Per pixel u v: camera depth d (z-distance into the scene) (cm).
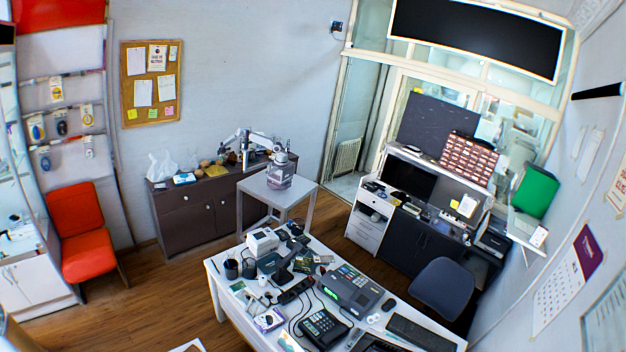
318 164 378.2
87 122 127.2
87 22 100.4
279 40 233.5
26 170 96.1
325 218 318.5
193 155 219.1
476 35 190.3
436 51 559.9
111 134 150.2
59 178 124.2
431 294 143.2
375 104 413.0
